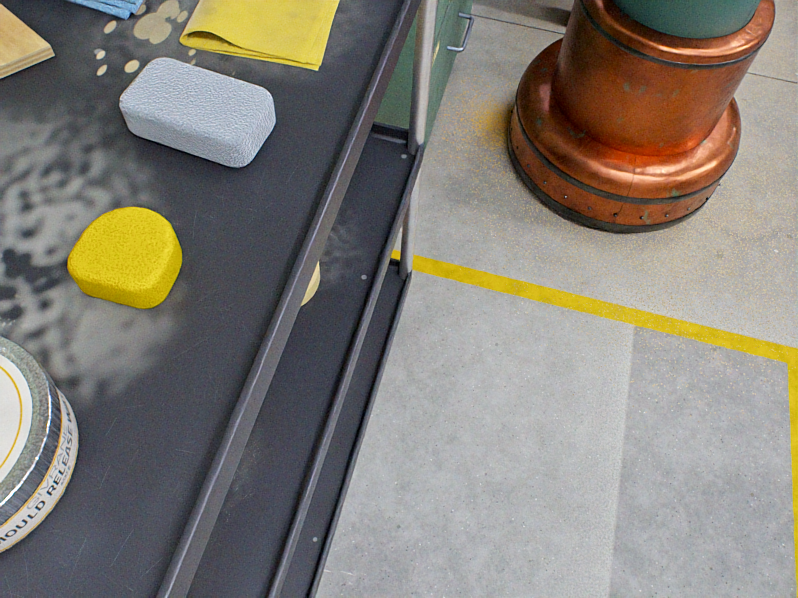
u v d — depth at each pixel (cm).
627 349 146.5
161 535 41.9
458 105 181.9
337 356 87.2
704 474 133.1
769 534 127.8
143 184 55.8
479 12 202.2
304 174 57.1
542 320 149.2
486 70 189.4
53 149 57.2
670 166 147.5
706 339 148.7
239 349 48.6
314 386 84.9
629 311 151.4
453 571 121.8
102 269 47.7
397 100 136.6
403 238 124.2
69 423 43.3
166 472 43.9
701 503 130.2
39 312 49.3
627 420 138.1
